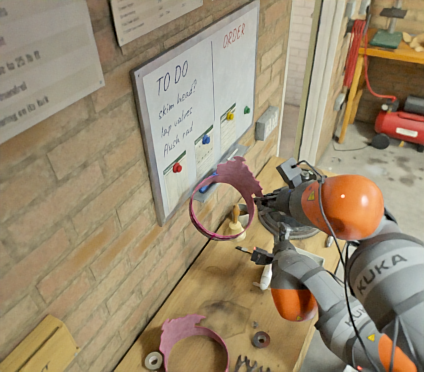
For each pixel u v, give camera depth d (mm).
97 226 782
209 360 1038
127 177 820
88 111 661
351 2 2224
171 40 808
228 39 1011
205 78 965
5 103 510
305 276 908
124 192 828
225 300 1182
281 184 1610
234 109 1191
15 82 514
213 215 1354
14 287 633
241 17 1039
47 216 650
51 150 613
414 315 499
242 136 1332
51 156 616
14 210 585
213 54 963
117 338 1007
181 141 955
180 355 1050
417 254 542
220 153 1202
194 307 1165
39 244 654
